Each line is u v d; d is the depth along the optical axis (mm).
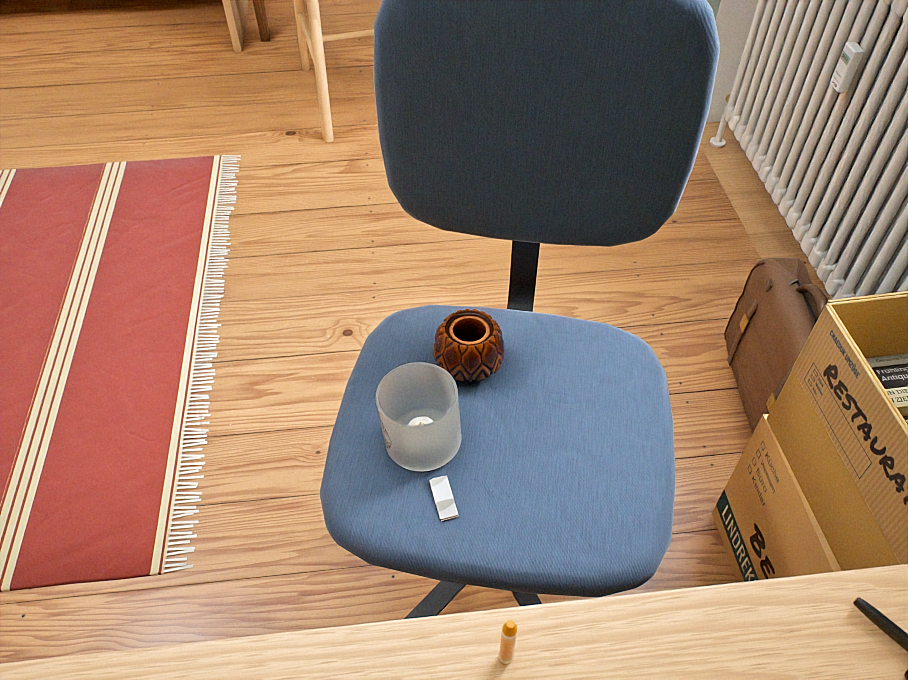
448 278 1919
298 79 2524
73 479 1544
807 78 1704
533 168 967
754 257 1961
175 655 599
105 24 2772
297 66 2577
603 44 833
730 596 627
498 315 1157
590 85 870
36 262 1955
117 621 1363
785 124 1834
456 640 605
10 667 594
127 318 1827
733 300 1864
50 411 1652
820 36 1668
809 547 1132
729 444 1596
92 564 1425
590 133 917
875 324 1078
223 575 1418
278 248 1994
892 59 1422
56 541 1456
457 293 1884
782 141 1839
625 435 1012
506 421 1030
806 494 1140
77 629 1354
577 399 1050
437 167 990
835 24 1600
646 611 620
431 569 909
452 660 595
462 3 825
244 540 1463
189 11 2832
